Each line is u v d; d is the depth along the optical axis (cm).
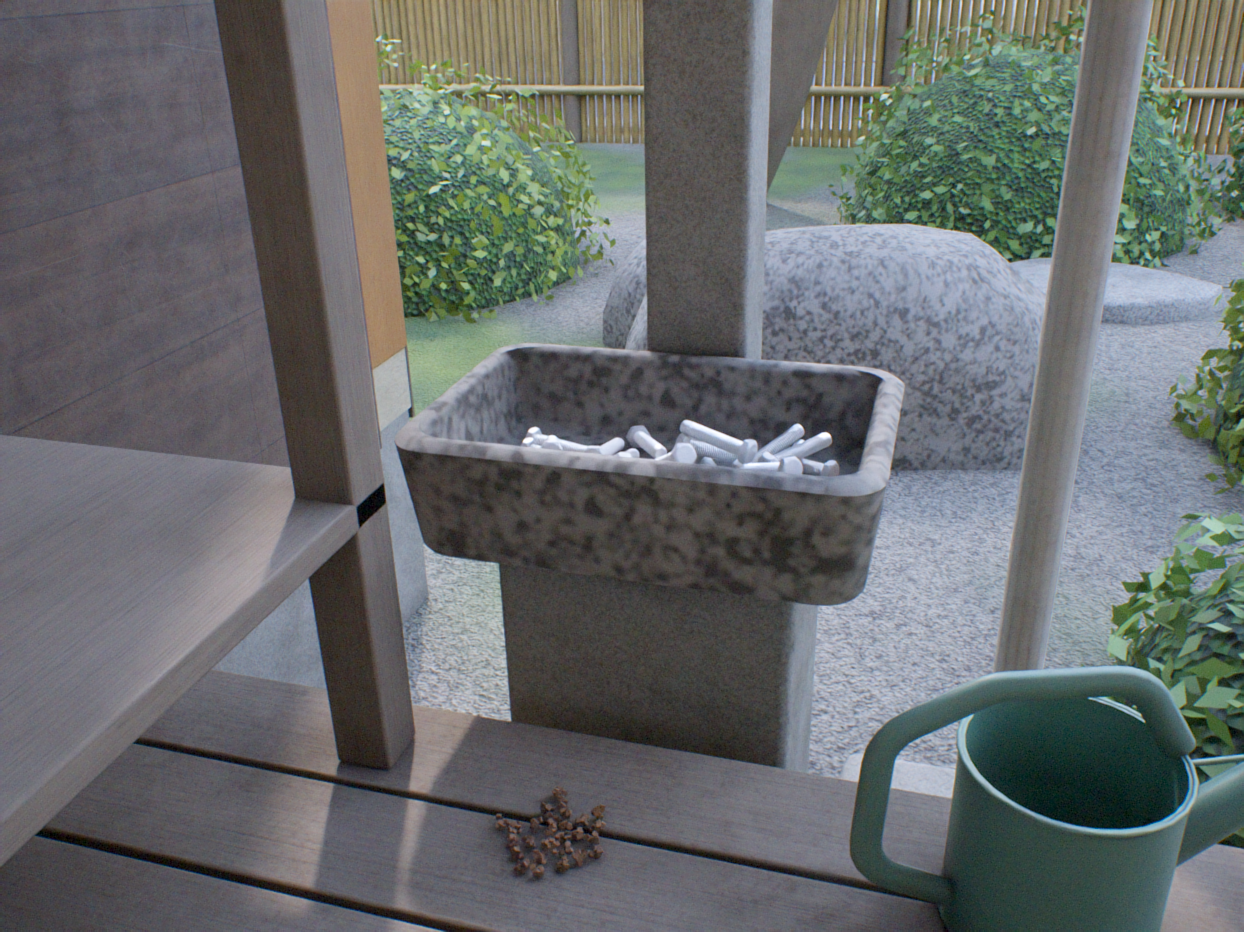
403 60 689.3
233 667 144.4
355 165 158.4
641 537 81.1
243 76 64.9
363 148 160.1
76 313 109.7
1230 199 458.0
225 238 131.0
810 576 78.6
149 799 83.4
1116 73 79.6
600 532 82.0
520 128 684.9
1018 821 62.0
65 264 107.7
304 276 69.4
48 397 107.3
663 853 77.0
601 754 86.8
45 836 81.3
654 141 93.4
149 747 89.0
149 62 116.0
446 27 671.9
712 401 99.1
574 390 102.7
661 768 85.1
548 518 82.8
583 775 84.6
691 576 81.6
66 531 73.3
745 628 87.3
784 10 448.3
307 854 77.8
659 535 80.6
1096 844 60.2
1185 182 405.6
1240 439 225.6
